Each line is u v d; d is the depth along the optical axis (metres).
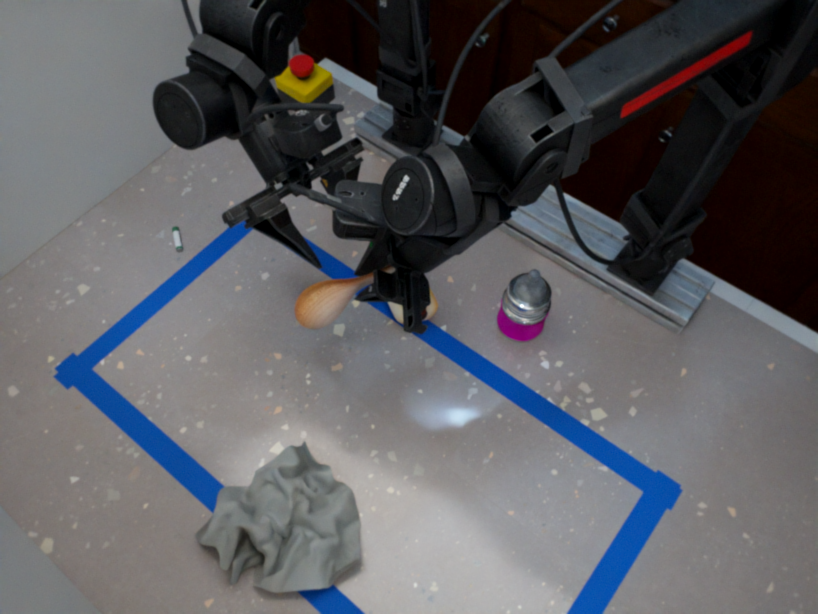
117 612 0.764
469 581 0.774
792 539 0.792
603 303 0.953
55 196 0.982
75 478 0.840
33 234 0.989
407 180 0.529
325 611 0.761
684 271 0.929
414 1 0.755
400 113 0.997
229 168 1.086
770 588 0.766
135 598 0.771
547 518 0.807
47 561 0.772
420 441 0.856
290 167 0.654
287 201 1.052
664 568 0.778
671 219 0.672
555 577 0.775
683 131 0.703
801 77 0.605
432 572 0.779
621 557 0.785
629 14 1.363
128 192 1.064
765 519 0.804
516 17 1.580
